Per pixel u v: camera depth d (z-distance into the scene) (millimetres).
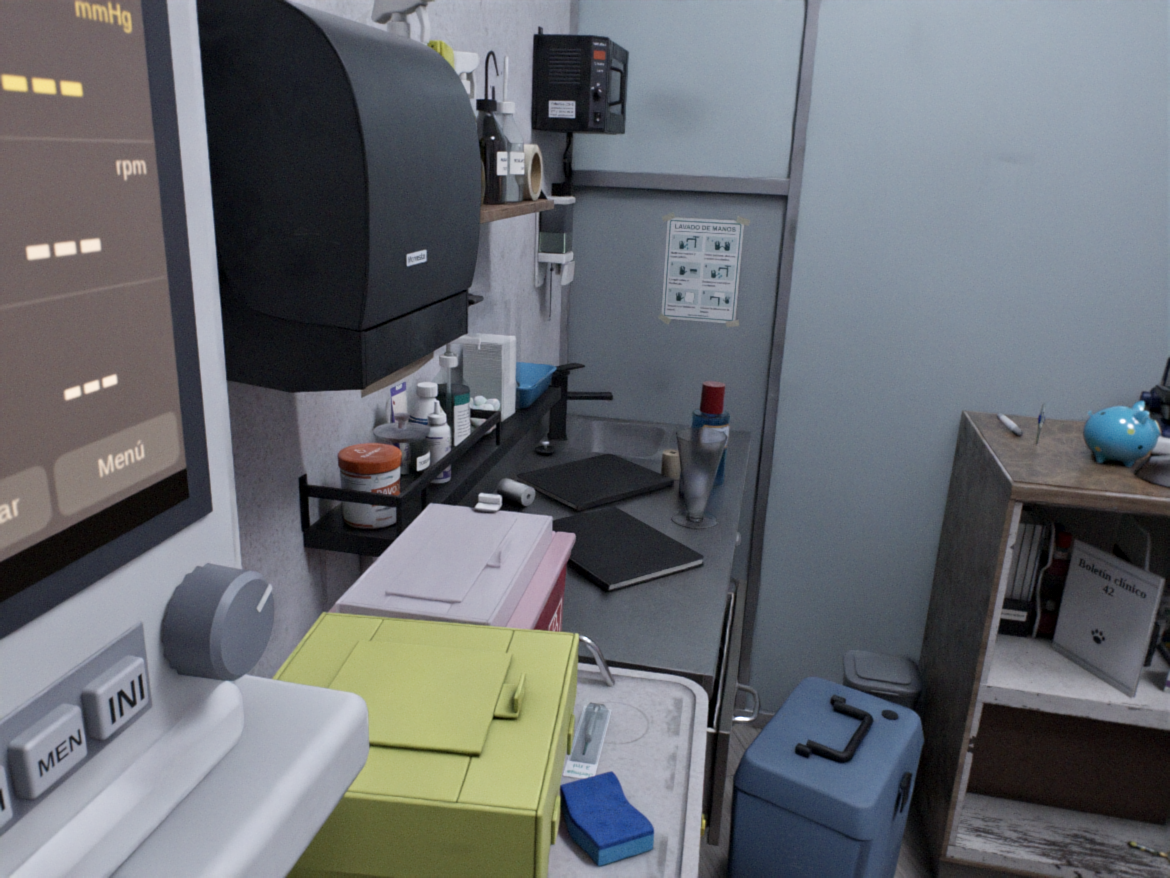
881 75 2200
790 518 2569
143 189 220
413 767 546
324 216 793
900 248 2302
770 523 2586
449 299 1035
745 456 2289
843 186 2289
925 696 2441
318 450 1235
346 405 1303
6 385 187
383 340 871
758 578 2625
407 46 931
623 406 2583
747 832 1782
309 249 805
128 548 229
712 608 1513
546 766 553
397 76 851
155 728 249
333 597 1325
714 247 2401
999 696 1960
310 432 1208
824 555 2578
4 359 186
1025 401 2341
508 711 596
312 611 1266
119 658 230
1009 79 2143
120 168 212
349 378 837
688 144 2342
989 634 1918
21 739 199
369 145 775
